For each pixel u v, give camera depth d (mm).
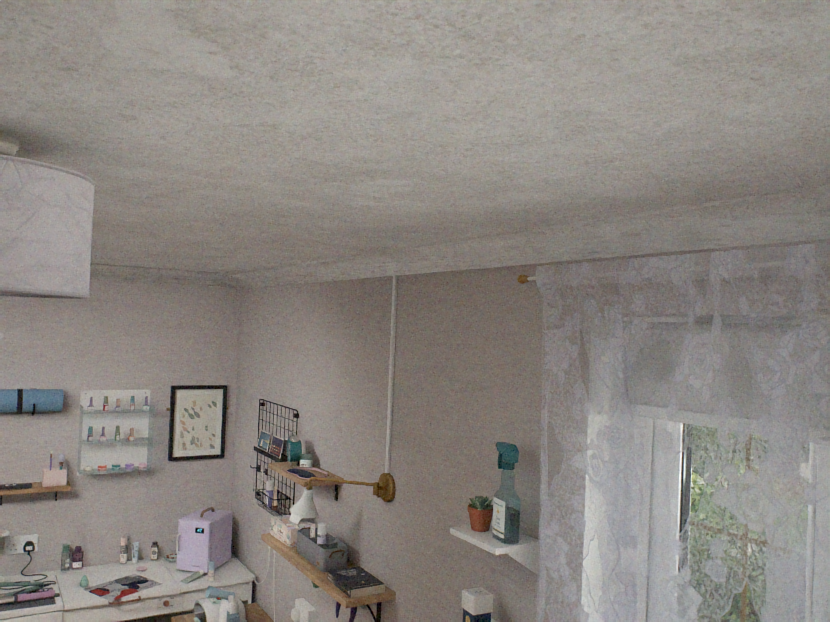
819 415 1267
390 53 673
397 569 2398
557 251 1783
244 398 3849
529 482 1851
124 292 3670
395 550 2415
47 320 3483
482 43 641
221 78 761
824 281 1222
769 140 911
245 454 3794
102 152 1125
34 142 1075
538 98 786
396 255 2413
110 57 710
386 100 814
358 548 2645
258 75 747
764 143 926
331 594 2393
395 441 2449
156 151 1106
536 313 1858
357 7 578
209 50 682
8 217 940
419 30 618
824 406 1158
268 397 3533
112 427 3636
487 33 619
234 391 3973
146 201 1586
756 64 662
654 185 1212
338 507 2805
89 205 1078
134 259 3195
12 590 3200
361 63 702
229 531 3710
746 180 1145
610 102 789
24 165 954
